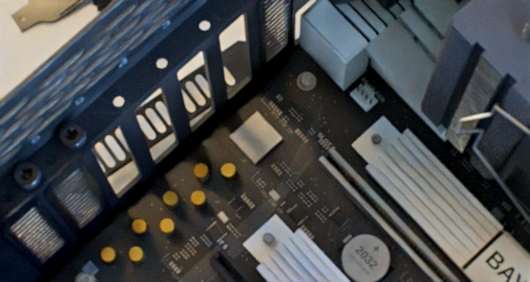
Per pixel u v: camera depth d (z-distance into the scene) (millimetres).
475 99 532
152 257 641
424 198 634
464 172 647
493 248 630
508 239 630
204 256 641
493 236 633
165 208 645
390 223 639
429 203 634
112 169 678
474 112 544
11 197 536
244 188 647
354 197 635
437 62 542
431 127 646
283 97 655
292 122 653
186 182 648
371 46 614
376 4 616
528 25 486
